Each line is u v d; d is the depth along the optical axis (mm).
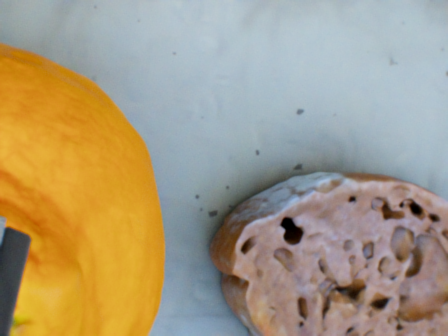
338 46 291
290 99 288
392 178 283
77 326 194
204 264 285
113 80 272
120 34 271
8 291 77
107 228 207
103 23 269
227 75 281
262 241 271
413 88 300
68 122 211
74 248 198
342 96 293
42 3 263
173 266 282
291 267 277
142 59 273
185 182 281
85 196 206
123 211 211
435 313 294
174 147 279
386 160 300
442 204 286
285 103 288
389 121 299
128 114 274
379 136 298
